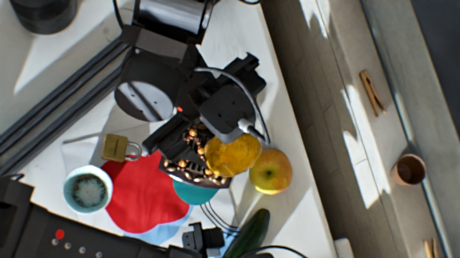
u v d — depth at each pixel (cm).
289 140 109.8
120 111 107.8
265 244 105.7
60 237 64.7
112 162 105.7
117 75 107.3
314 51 117.5
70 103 107.2
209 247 95.7
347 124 110.2
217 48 111.9
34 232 62.0
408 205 99.7
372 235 111.5
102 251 68.3
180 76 68.5
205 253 95.1
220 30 112.6
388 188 100.1
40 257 63.3
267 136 66.3
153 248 72.7
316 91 122.1
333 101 114.3
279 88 111.5
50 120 106.3
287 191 107.9
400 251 101.1
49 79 107.7
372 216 109.3
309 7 114.1
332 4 105.5
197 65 74.0
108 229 103.4
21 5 97.0
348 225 123.1
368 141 103.1
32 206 62.8
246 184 107.4
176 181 106.1
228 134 69.5
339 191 123.5
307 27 117.9
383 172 100.5
